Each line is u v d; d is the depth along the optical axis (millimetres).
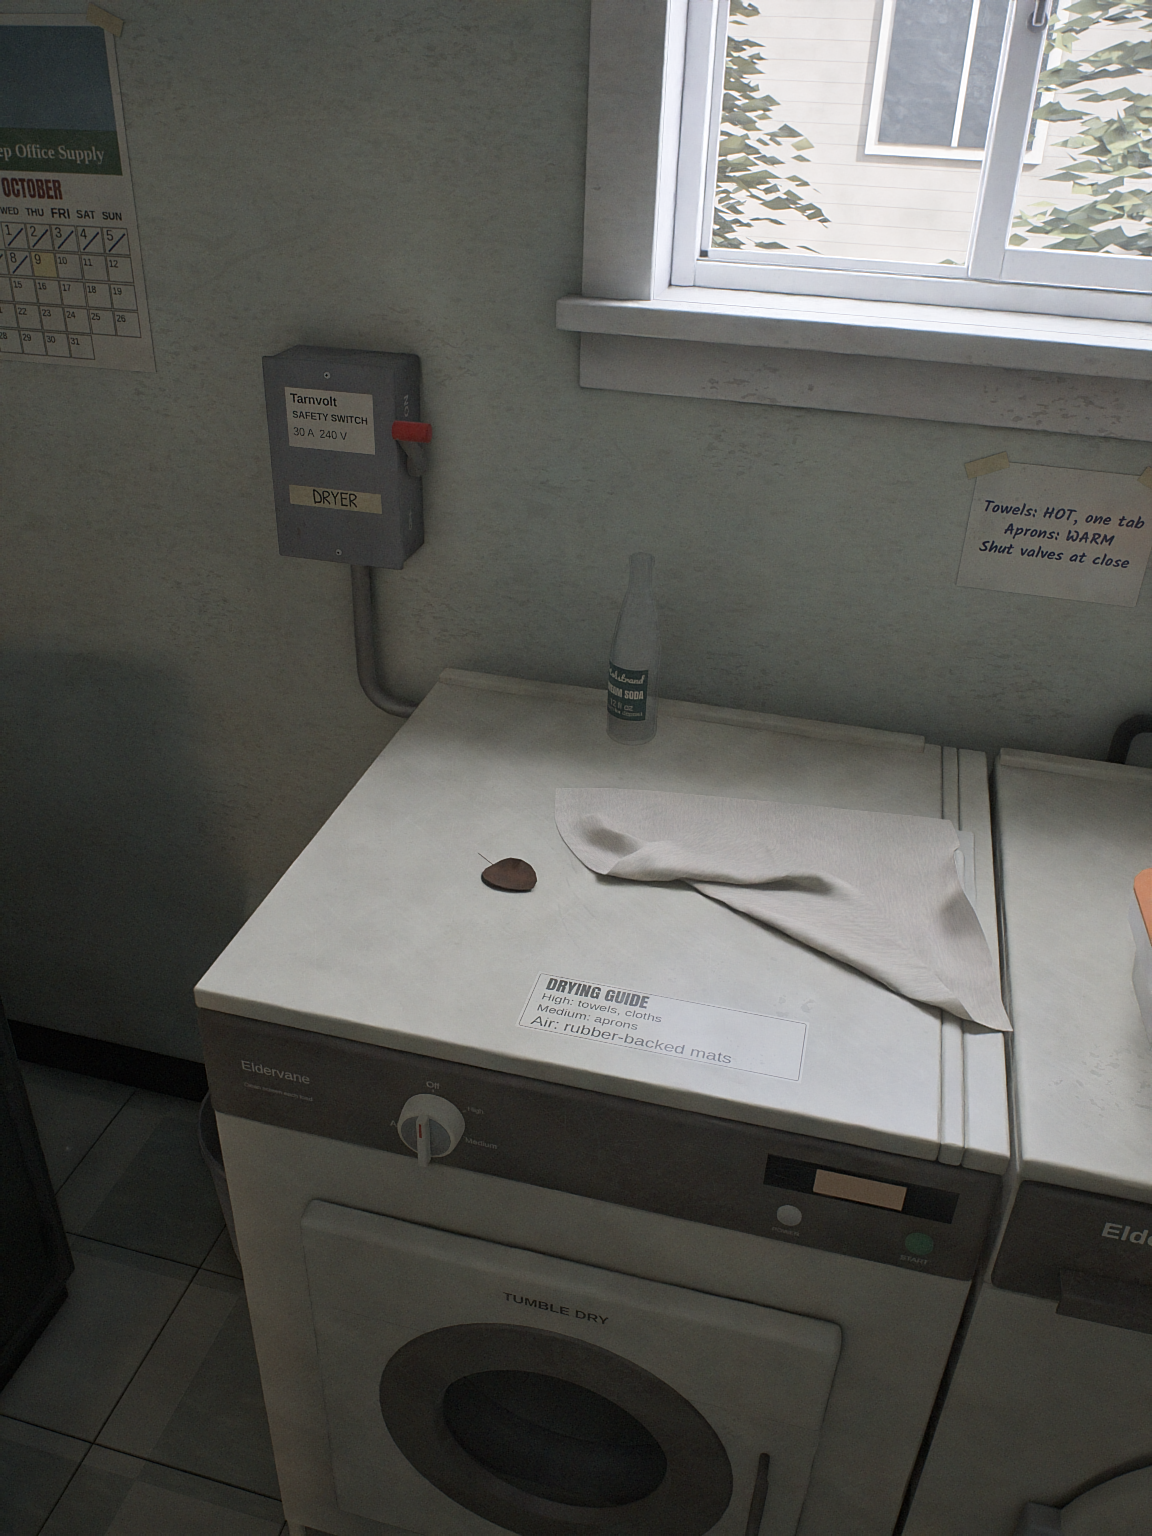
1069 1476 1101
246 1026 1078
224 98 1393
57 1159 2148
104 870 2047
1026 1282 989
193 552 1700
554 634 1620
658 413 1444
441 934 1151
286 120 1388
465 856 1261
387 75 1338
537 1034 1039
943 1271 1006
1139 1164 931
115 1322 1878
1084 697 1479
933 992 1082
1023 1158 940
